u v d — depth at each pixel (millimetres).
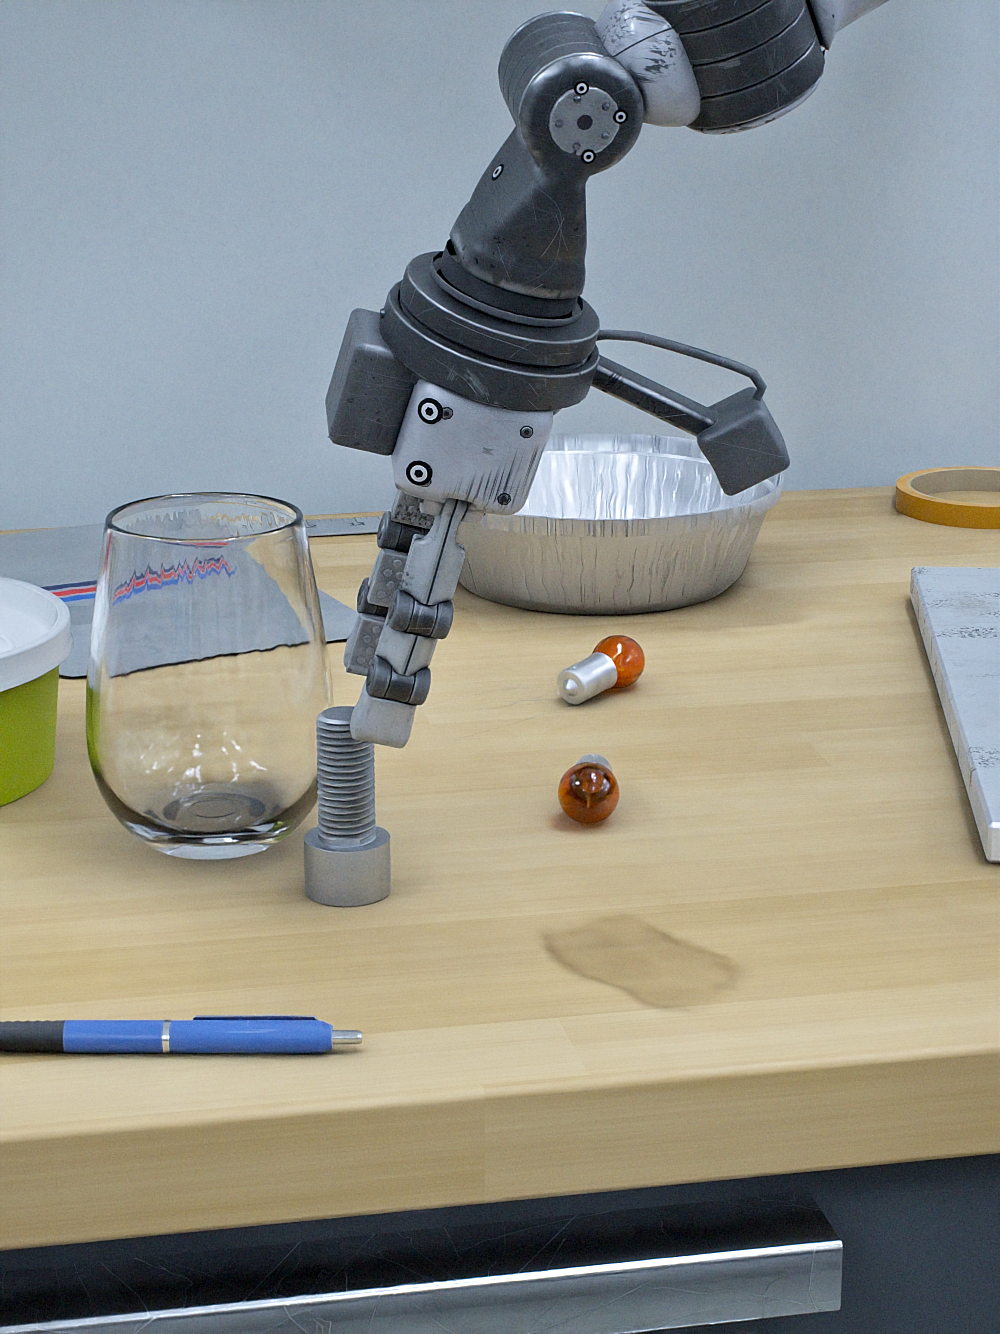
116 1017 886
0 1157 811
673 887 990
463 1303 850
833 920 961
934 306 1557
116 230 1456
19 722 1064
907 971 920
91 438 1485
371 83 1460
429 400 872
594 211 1503
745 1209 891
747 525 1323
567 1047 864
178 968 922
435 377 869
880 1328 923
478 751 1130
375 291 1492
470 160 1482
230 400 1494
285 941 944
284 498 1515
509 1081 842
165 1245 863
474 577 1330
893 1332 925
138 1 1425
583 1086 842
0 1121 817
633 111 840
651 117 847
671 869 1006
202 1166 824
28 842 1032
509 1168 845
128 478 1495
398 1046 865
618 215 1507
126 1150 818
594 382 899
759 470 910
